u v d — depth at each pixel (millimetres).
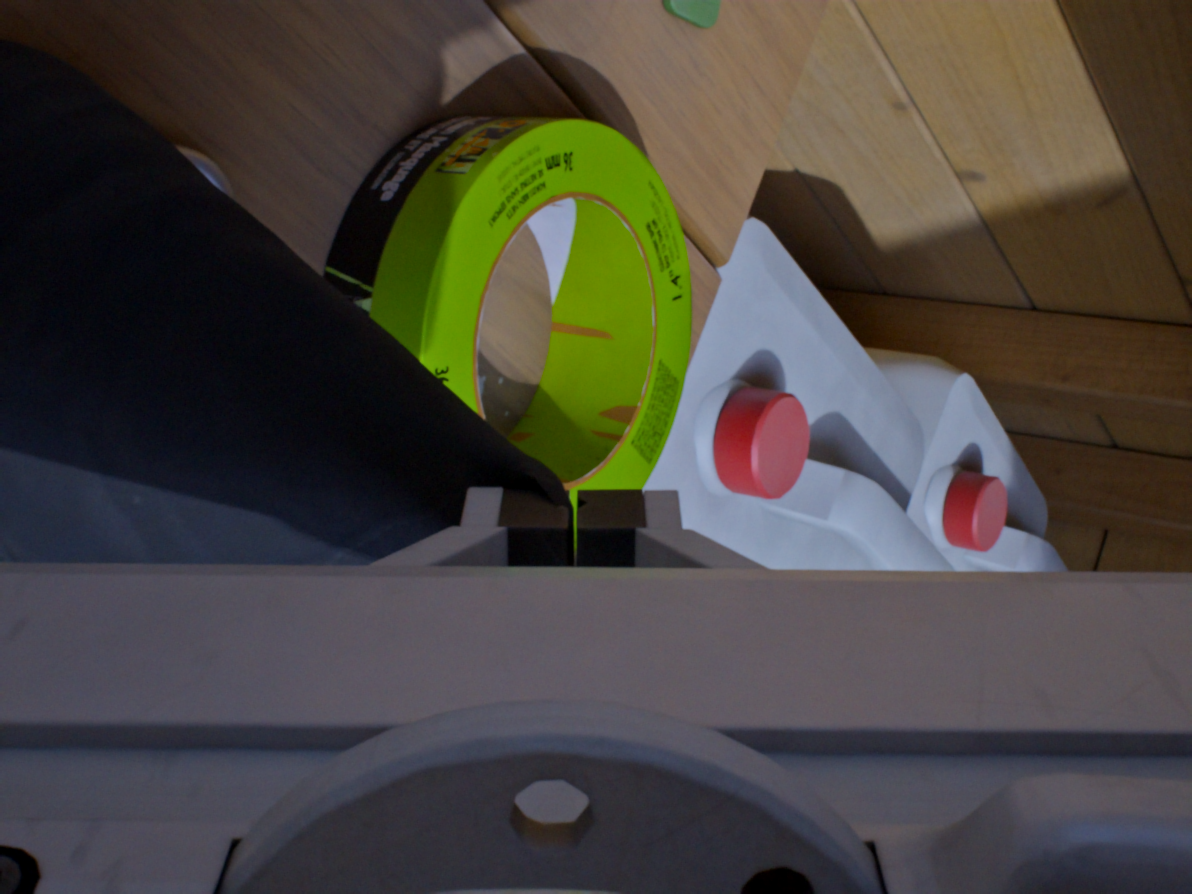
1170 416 1318
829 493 781
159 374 255
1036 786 125
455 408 242
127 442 260
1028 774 152
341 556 255
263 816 133
